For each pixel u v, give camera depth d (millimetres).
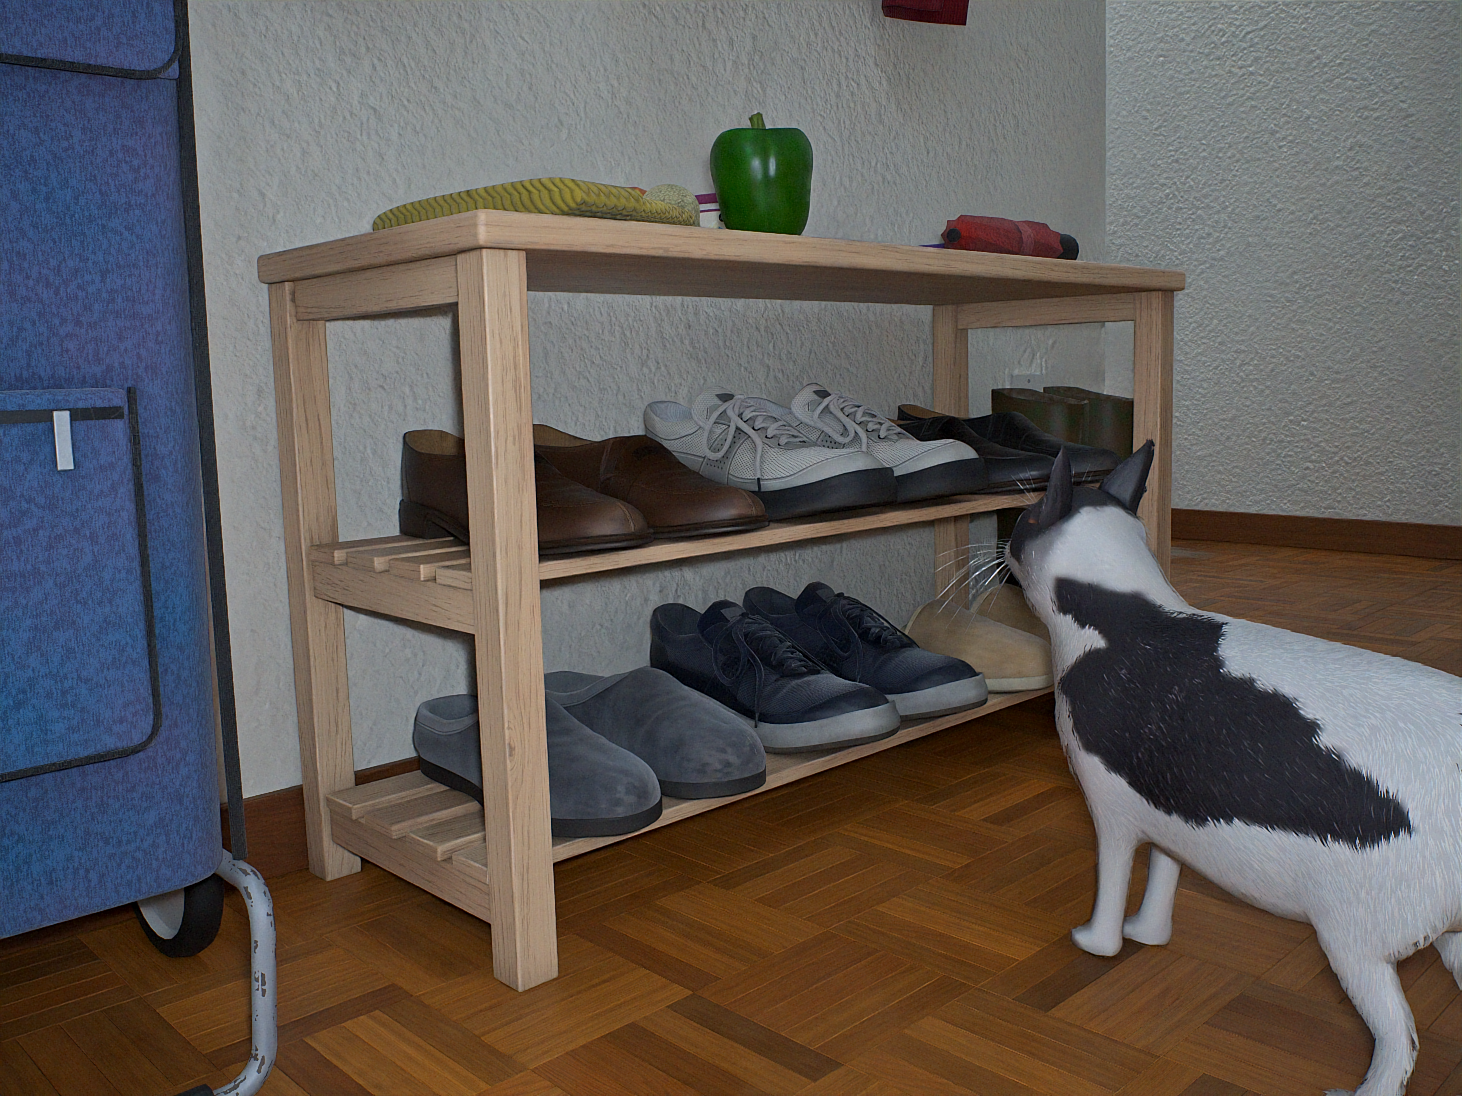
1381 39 2530
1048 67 1747
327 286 929
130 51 599
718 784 969
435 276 823
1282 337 2743
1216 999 795
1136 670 776
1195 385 2897
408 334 1096
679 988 832
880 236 1523
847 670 1224
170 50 612
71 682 600
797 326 1434
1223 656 715
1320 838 628
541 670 822
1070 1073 716
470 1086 719
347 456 1065
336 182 1039
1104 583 837
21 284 585
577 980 846
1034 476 1236
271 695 1033
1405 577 2340
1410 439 2576
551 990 833
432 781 1038
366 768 1094
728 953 881
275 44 994
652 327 1286
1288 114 2680
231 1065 745
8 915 606
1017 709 1499
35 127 583
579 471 1047
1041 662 1270
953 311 1549
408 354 1098
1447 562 2502
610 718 1049
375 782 1039
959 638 1301
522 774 817
